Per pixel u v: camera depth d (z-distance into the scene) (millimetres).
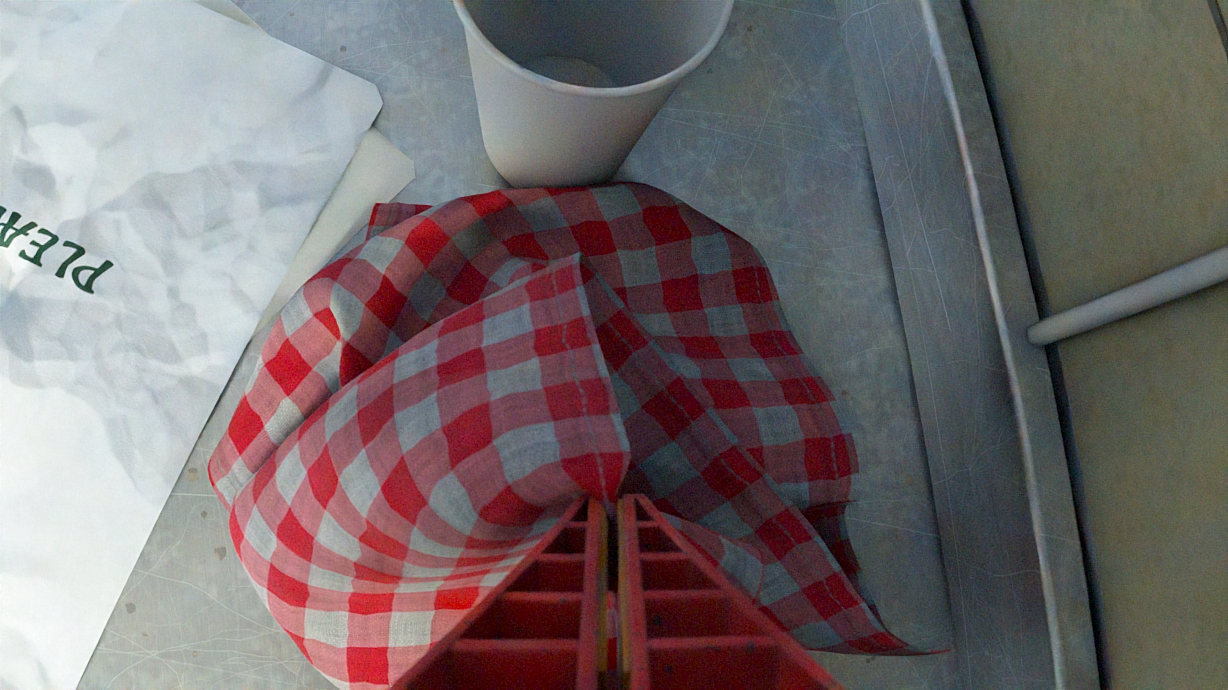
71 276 283
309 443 231
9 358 276
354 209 300
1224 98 182
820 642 267
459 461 188
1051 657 241
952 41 274
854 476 252
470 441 189
